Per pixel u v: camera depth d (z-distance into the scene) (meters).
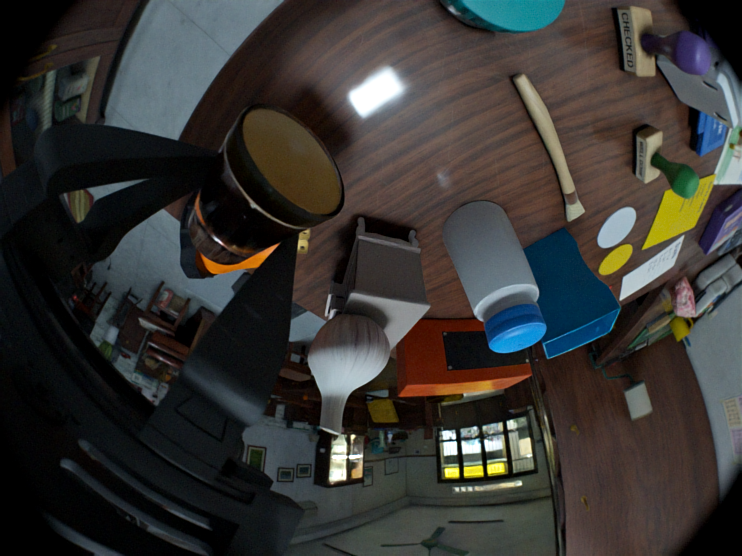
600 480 0.480
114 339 1.282
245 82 0.095
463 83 0.100
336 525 2.700
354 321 0.132
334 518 2.925
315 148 0.084
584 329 0.168
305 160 0.074
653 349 0.615
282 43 0.080
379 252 0.162
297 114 0.116
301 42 0.081
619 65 0.057
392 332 0.169
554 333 0.145
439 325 0.299
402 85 0.104
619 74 0.062
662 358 0.555
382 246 0.168
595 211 0.158
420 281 0.156
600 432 0.625
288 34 0.076
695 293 0.232
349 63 0.094
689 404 0.327
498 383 0.269
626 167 0.115
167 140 0.050
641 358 0.649
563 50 0.067
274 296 0.061
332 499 3.171
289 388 2.560
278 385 2.121
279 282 0.066
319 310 0.294
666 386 0.476
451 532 2.499
